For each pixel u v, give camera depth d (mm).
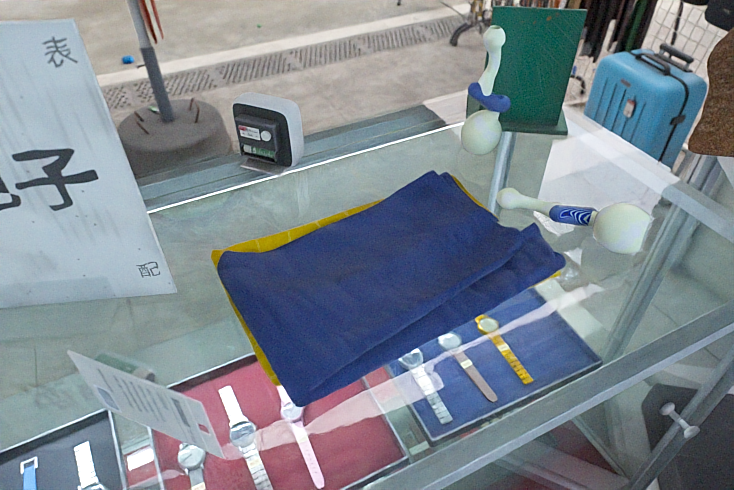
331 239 598
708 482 1129
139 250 512
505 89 769
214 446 422
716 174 1032
